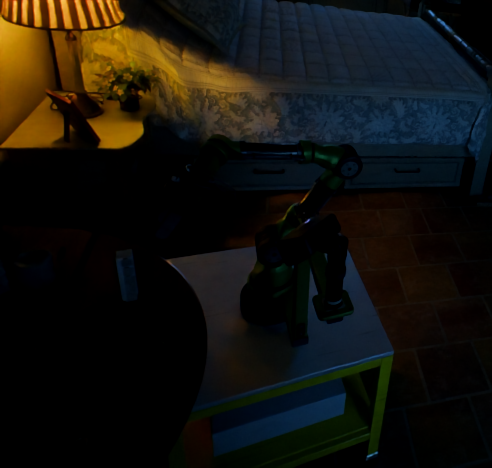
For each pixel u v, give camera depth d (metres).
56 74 2.251
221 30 2.545
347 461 1.643
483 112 2.899
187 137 2.459
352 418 1.545
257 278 1.352
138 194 2.130
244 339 1.328
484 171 3.212
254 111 2.484
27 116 1.981
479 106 2.893
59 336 1.057
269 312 1.365
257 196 2.834
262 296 1.356
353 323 1.445
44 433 0.887
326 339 1.378
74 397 0.952
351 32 3.478
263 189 2.839
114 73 2.088
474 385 1.994
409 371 1.995
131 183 1.974
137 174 2.253
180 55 2.389
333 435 1.487
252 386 1.214
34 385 0.957
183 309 1.179
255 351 1.302
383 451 1.694
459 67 3.221
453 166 3.207
